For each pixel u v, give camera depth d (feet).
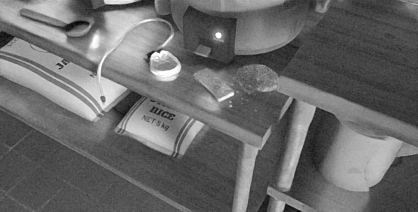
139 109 4.857
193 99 3.016
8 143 5.577
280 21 3.107
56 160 5.400
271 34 3.163
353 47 2.535
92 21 3.681
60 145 5.585
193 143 4.819
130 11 3.810
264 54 3.409
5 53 5.305
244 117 2.900
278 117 2.979
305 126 2.644
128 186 5.146
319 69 2.379
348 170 3.031
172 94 3.049
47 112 5.109
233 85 3.131
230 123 2.865
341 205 3.091
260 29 3.094
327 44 2.550
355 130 2.775
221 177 4.493
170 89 3.085
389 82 2.313
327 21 2.732
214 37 3.077
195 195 4.325
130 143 4.795
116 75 3.229
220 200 4.290
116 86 5.071
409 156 3.437
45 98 5.281
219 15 3.026
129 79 3.172
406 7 2.876
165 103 3.115
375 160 2.912
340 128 2.854
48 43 3.473
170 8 3.754
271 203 3.381
